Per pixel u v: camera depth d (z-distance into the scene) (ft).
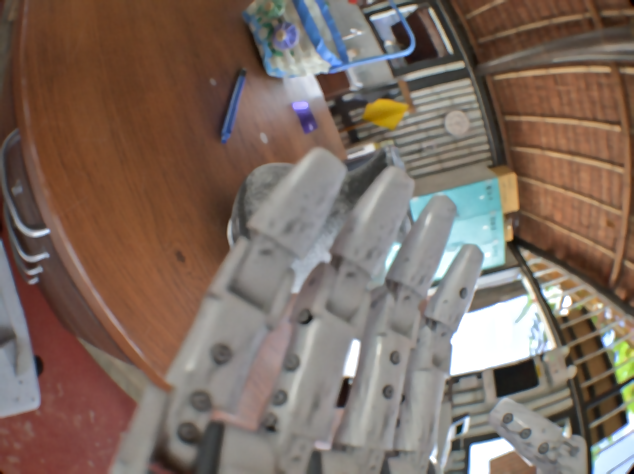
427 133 7.246
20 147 0.455
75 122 0.340
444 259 7.347
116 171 0.444
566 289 5.641
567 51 1.485
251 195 0.600
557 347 3.590
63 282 0.760
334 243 0.216
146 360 0.421
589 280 4.131
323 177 0.182
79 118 0.349
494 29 4.405
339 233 0.219
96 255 0.378
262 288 0.166
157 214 0.537
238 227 0.600
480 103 6.175
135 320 0.426
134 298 0.439
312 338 0.167
